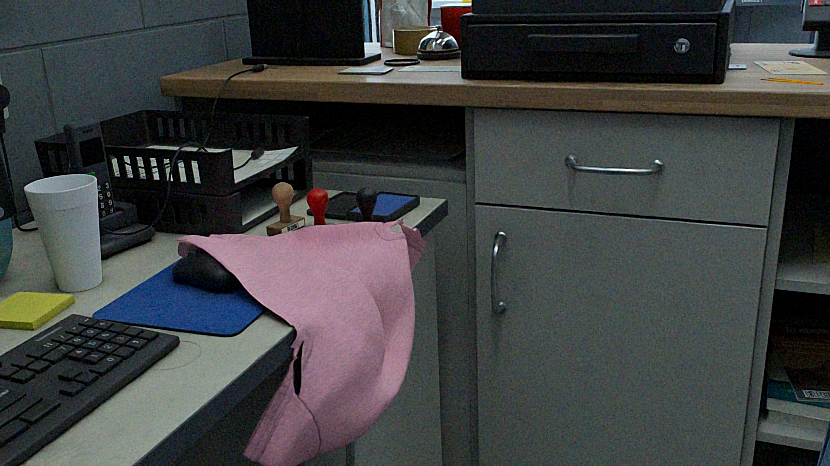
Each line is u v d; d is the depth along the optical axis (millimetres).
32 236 1184
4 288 996
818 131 1536
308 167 1315
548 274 1303
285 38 1551
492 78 1267
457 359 1448
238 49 1759
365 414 931
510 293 1342
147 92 1503
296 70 1460
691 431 1298
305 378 866
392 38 1738
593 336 1309
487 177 1288
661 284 1235
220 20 1690
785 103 1069
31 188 959
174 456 681
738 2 4236
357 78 1335
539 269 1306
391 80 1299
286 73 1428
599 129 1193
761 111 1083
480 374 1418
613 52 1146
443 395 1486
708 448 1297
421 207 1238
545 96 1190
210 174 1100
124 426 687
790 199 1548
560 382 1361
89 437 673
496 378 1408
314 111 1904
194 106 1529
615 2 1175
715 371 1249
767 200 1135
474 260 1367
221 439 994
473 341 1422
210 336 844
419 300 1267
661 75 1167
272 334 843
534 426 1411
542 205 1267
